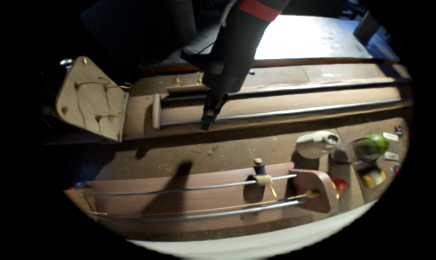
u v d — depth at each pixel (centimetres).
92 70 30.8
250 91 45.4
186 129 40.3
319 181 24.2
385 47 65.2
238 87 28.0
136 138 39.9
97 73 32.5
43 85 98.2
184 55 24.1
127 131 39.7
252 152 39.7
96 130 30.1
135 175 36.2
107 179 35.3
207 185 34.0
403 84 50.7
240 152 39.7
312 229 5.8
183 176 34.9
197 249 5.3
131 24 123.5
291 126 43.5
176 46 59.4
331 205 21.4
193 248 5.4
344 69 55.8
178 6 46.2
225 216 30.7
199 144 40.6
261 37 23.6
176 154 39.1
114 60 126.7
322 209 23.3
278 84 48.4
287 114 43.1
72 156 37.7
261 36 23.4
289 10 241.7
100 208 30.2
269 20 21.5
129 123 40.9
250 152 39.7
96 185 32.9
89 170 36.1
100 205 30.5
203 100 45.0
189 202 32.1
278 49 59.4
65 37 120.3
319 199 24.3
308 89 47.7
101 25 100.3
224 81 26.1
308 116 42.8
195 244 5.9
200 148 40.0
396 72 56.9
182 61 55.1
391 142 40.2
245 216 30.8
